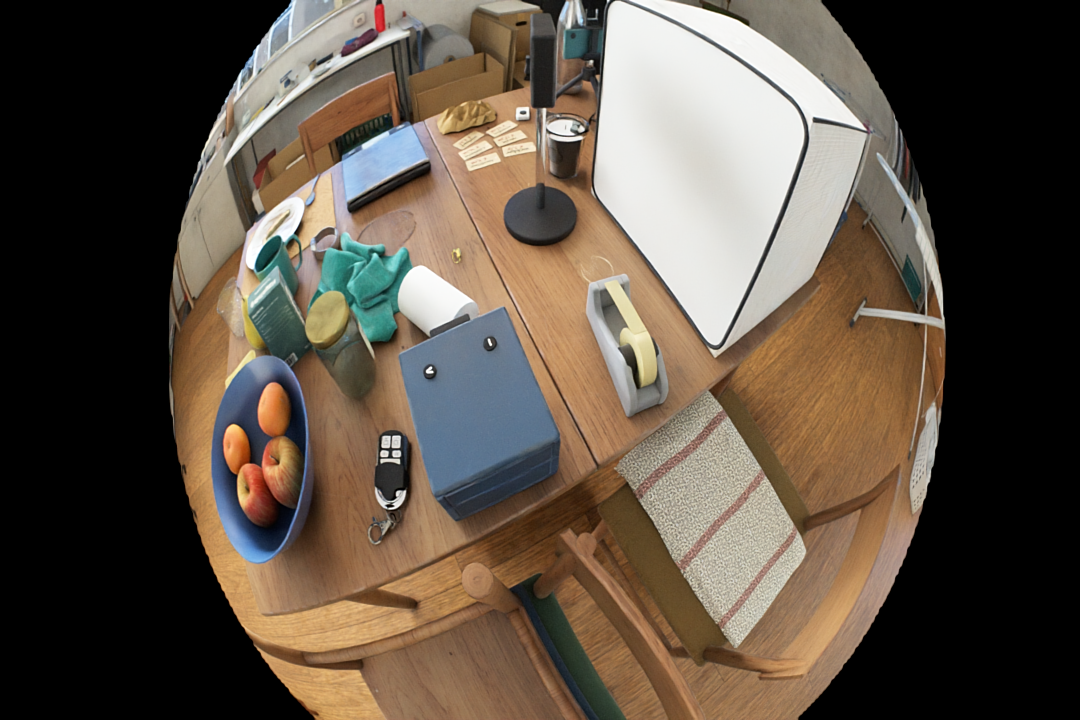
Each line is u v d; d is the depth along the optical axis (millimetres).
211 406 1164
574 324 540
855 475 1145
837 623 270
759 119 299
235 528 270
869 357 1463
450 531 397
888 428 1241
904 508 968
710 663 861
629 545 665
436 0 1822
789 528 637
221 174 1221
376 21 1553
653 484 715
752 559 629
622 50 440
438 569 1021
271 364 376
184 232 1005
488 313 419
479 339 402
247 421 376
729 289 447
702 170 414
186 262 1206
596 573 338
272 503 334
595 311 508
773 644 852
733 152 355
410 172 688
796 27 1976
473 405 365
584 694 514
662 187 499
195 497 838
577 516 1131
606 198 646
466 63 1809
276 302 406
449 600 975
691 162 426
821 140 266
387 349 510
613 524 686
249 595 758
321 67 1447
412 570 372
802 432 1265
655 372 447
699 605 597
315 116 901
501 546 1075
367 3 1502
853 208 2249
